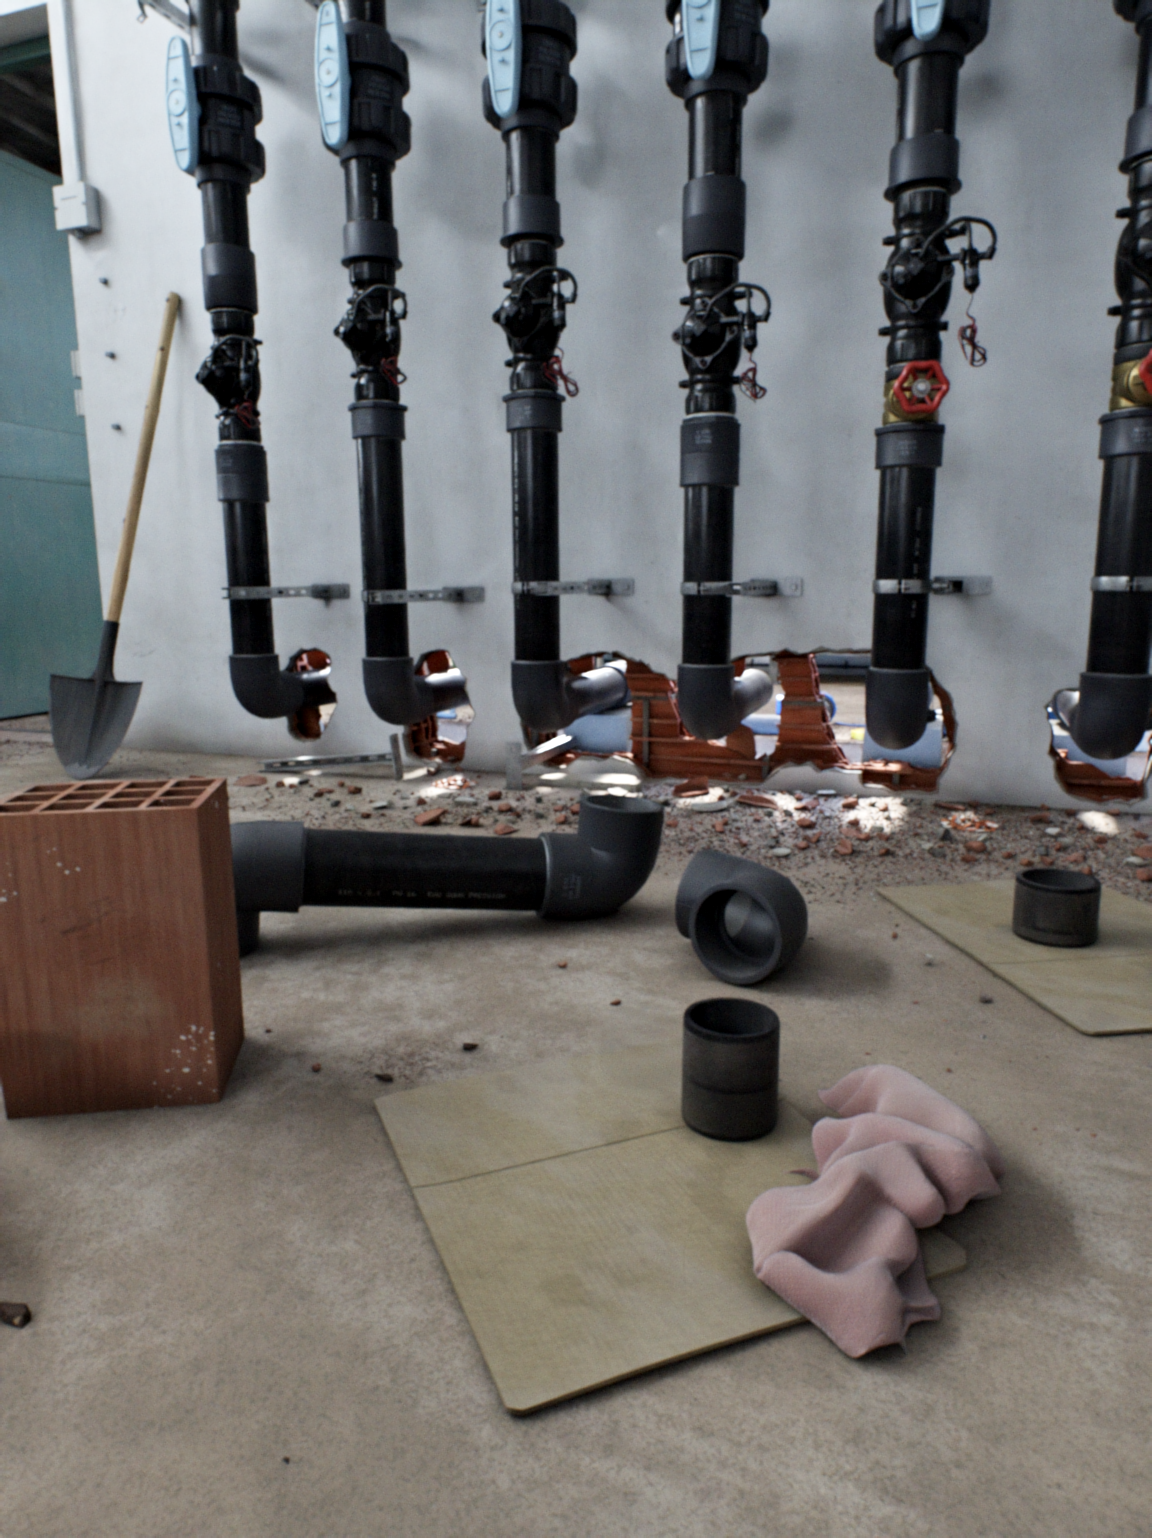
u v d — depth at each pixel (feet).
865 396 7.321
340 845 4.584
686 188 6.750
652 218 7.631
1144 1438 1.971
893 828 6.776
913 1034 3.720
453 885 4.682
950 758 7.558
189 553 9.671
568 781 8.209
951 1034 3.718
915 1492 1.858
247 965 4.442
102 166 9.266
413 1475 1.902
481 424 8.399
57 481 13.010
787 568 7.725
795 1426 2.005
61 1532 1.793
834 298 7.281
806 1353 2.193
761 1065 2.964
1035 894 4.561
